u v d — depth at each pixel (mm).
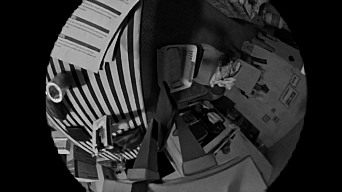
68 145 160
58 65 67
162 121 110
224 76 1083
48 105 58
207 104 2216
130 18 117
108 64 149
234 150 1234
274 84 1402
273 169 659
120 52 150
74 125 149
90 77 136
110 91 184
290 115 982
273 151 1149
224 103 2553
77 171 131
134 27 134
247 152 1166
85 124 177
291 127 906
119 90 199
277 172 485
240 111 2513
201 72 1209
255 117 2031
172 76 1054
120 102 219
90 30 81
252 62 1646
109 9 78
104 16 81
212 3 722
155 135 102
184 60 1108
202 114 2172
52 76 62
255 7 476
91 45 98
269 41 1758
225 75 1061
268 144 1534
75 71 105
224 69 970
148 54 890
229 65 948
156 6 584
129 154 437
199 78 1273
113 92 191
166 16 704
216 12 894
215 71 1098
